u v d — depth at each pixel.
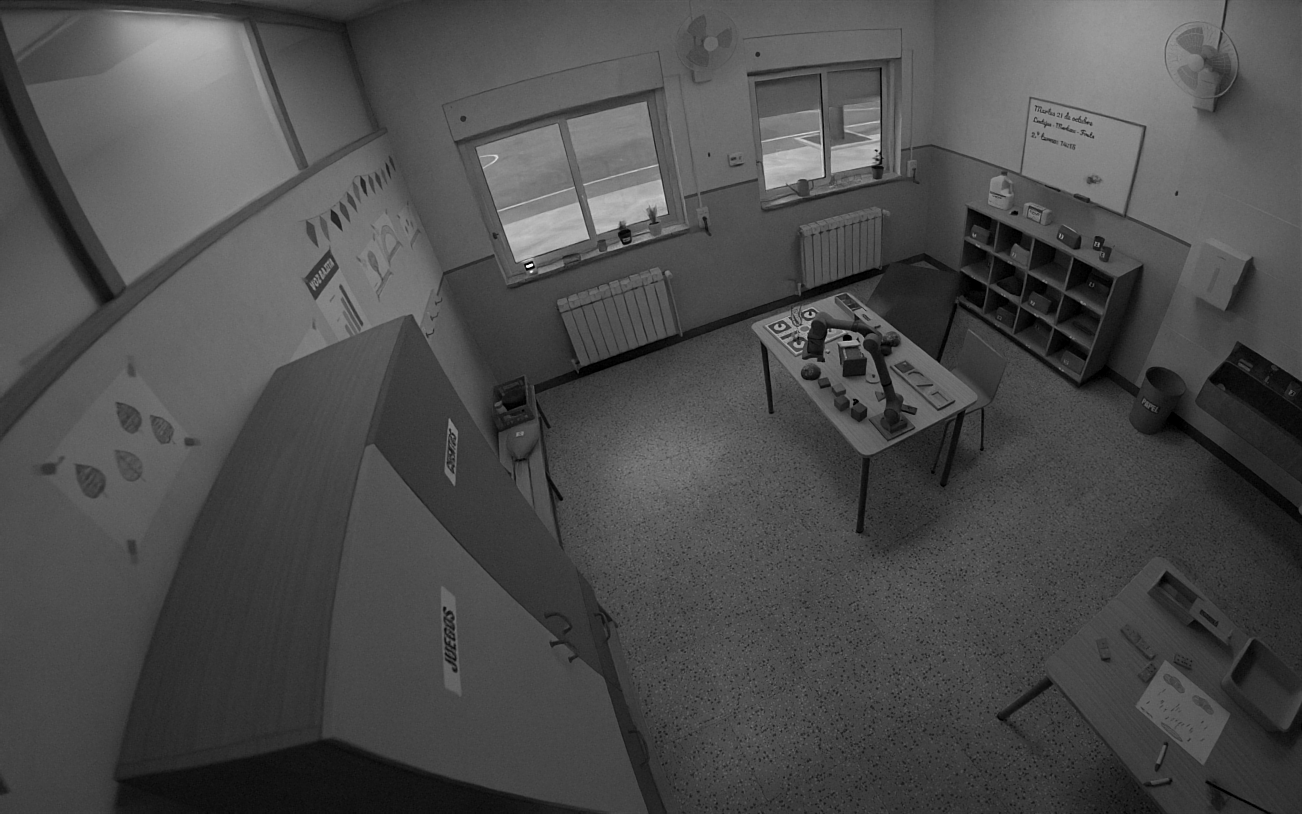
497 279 3.096
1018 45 2.860
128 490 0.428
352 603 0.470
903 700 1.784
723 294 4.014
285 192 1.144
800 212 3.912
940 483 2.675
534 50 2.444
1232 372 2.187
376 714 0.408
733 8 2.801
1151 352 2.796
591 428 3.325
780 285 4.223
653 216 3.384
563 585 1.520
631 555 2.501
